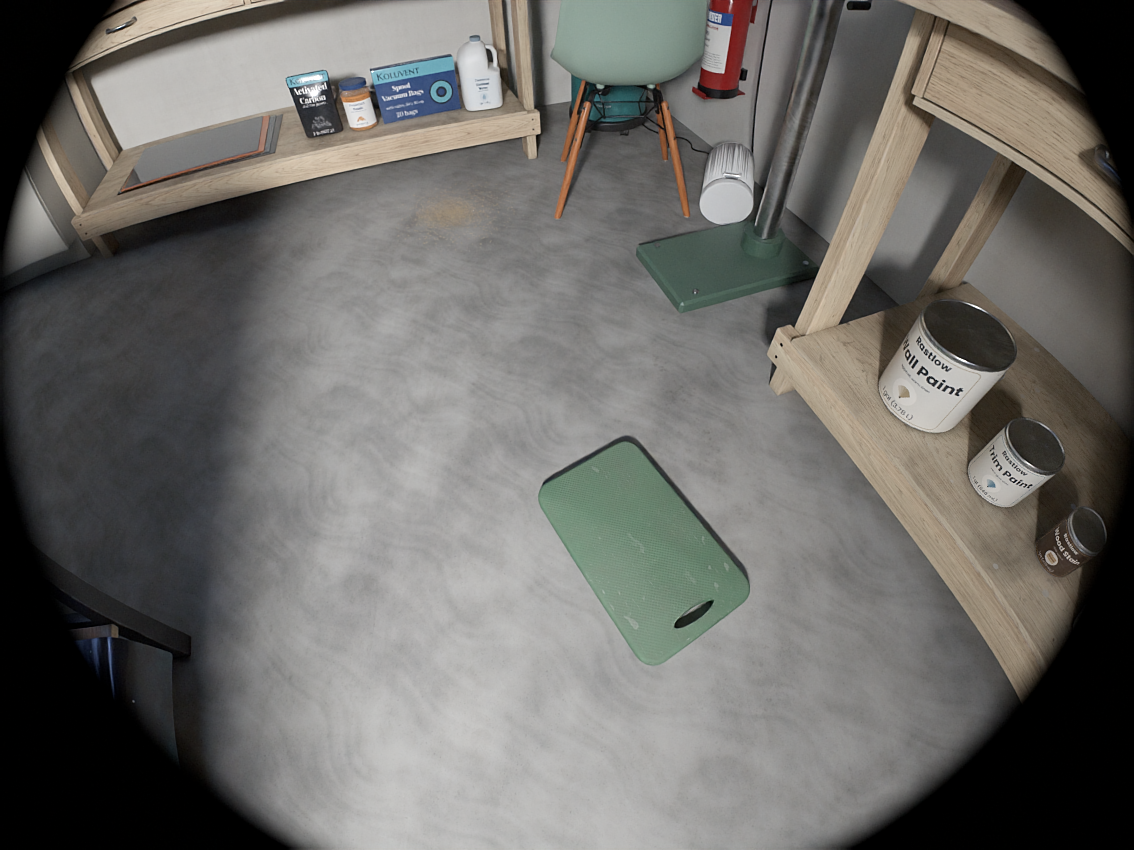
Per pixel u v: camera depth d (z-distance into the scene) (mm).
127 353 1342
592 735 747
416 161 2066
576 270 1546
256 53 1850
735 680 795
